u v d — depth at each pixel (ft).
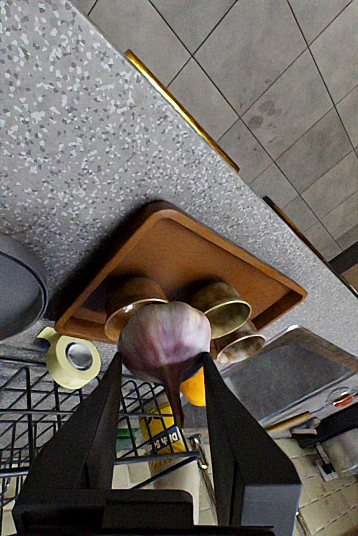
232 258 1.037
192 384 1.435
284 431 4.116
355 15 3.381
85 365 1.083
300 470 4.234
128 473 2.352
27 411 0.924
